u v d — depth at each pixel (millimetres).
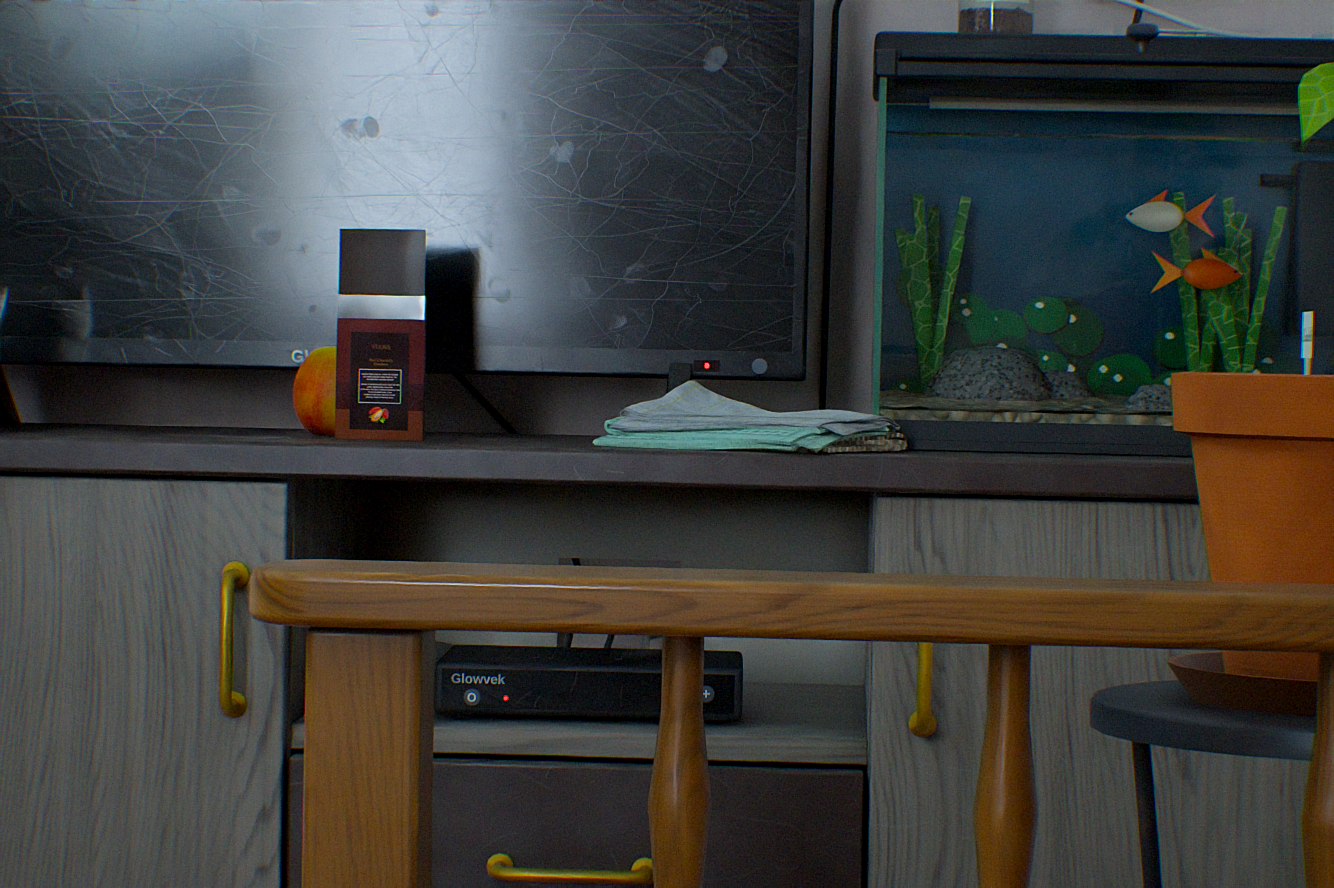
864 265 2639
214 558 2243
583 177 2451
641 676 2300
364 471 2228
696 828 1387
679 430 2283
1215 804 2209
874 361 2360
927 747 2219
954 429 2351
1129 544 2209
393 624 1356
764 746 2245
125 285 2472
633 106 2448
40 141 2473
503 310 2456
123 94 2469
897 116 2585
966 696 2217
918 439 2353
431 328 2460
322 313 2464
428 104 2456
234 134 2465
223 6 2463
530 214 2454
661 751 1390
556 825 2234
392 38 2456
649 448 2264
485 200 2455
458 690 2303
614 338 2452
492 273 2456
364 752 1379
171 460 2235
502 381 2657
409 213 2459
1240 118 2570
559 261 2453
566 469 2220
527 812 2235
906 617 1343
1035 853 2217
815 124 2639
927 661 2181
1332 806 1369
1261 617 1335
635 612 1349
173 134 2467
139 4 2466
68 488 2248
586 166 2451
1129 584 1377
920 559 2217
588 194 2451
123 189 2470
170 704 2247
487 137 2454
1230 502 1556
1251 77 2332
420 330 2295
